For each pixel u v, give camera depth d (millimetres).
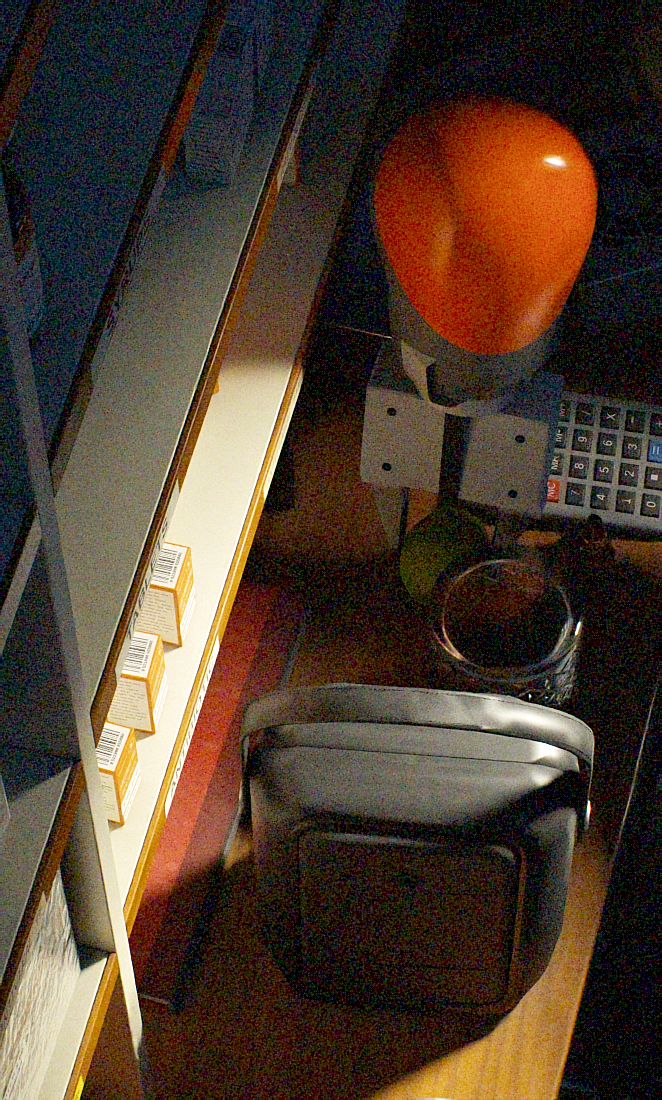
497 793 1836
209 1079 2005
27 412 1270
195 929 2032
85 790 1563
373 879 1865
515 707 1792
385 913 1900
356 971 1970
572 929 2053
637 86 1879
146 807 1785
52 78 1433
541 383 2037
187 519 1875
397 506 2123
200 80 1455
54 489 1348
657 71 1846
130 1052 1878
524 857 1846
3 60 1137
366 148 2004
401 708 1783
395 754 1847
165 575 1781
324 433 2236
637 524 2183
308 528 2199
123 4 1453
